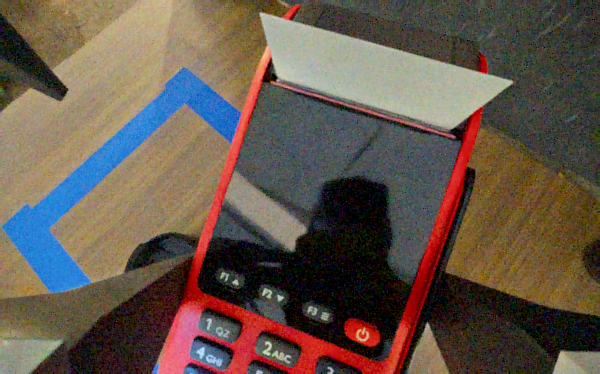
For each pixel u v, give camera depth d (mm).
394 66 67
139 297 69
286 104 92
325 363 88
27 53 65
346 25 99
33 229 279
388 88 77
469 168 94
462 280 90
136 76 325
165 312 84
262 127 93
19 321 52
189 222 268
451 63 94
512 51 205
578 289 225
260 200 93
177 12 350
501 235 242
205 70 320
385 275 88
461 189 89
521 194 250
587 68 184
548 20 176
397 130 88
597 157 226
